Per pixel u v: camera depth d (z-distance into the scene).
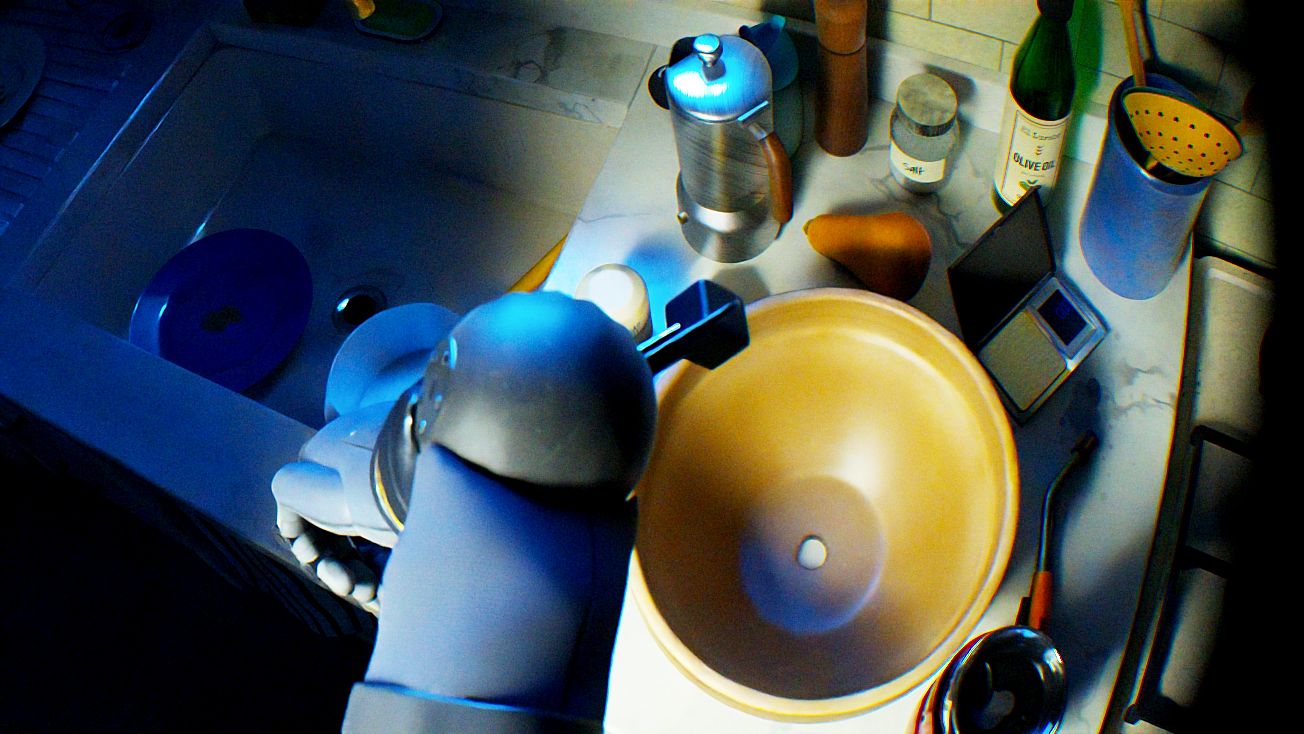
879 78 0.738
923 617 0.485
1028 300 0.579
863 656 0.507
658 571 0.589
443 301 1.137
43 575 2.041
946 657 0.417
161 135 1.305
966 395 0.506
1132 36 0.458
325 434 0.442
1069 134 0.594
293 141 1.397
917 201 0.689
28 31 1.440
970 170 0.669
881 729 0.505
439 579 0.256
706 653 0.541
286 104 1.347
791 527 0.618
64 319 1.124
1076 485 0.493
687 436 0.636
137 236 1.323
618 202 0.859
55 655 1.917
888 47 0.714
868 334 0.579
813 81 0.806
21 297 1.177
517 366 0.266
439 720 0.236
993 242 0.576
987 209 0.643
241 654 1.736
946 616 0.457
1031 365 0.554
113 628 1.892
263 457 0.904
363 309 1.186
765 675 0.528
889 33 0.711
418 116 1.171
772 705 0.469
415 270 1.180
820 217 0.710
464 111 1.102
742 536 0.636
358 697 0.260
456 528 0.258
